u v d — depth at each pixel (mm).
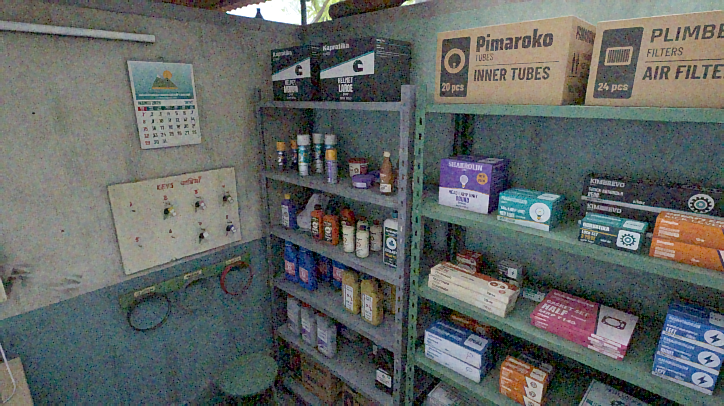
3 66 1212
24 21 1228
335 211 2186
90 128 1420
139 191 1574
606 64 906
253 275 2113
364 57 1426
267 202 2039
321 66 1585
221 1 2416
